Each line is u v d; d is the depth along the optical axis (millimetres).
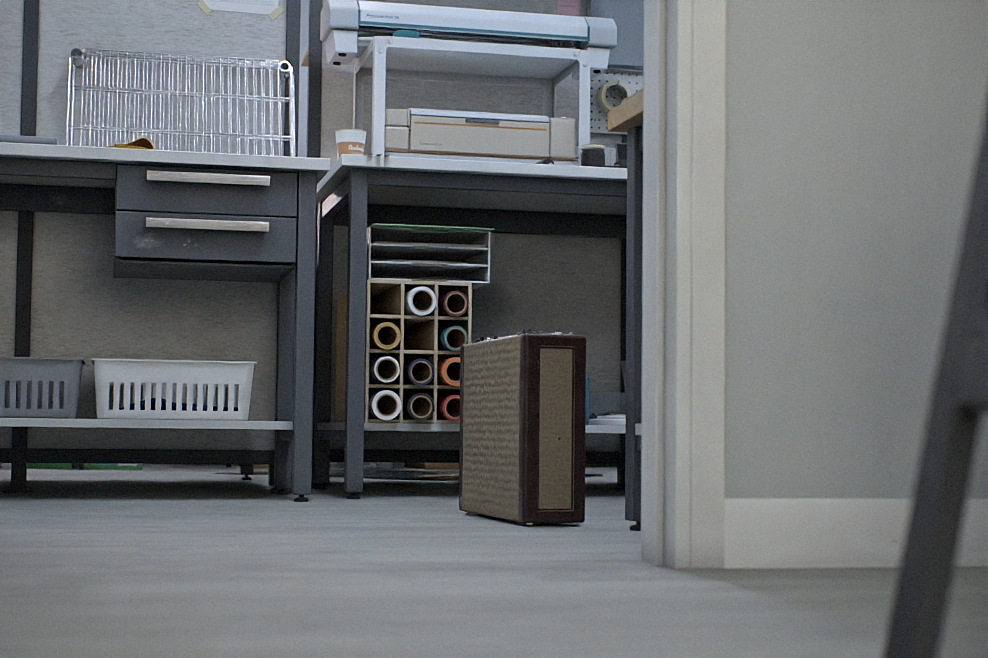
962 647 1390
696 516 2153
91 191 4294
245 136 4318
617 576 2027
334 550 2401
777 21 2232
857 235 2243
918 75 2278
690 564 2148
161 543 2503
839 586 1929
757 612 1641
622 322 5072
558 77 4931
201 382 3980
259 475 6021
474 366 3375
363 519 3219
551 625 1512
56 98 4362
